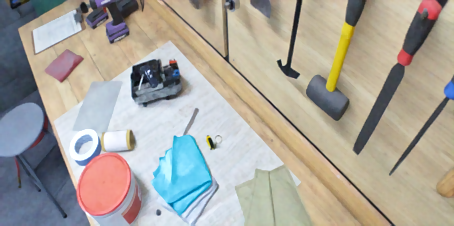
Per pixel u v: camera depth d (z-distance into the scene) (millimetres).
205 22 1114
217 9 993
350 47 600
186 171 965
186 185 922
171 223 904
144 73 1054
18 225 1834
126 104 1187
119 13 1364
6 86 2334
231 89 1204
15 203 1926
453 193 477
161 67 1091
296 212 903
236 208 922
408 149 524
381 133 634
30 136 1476
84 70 1324
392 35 503
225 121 1113
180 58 1320
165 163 998
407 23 468
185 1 1173
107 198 810
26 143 1451
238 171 994
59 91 1258
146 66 1060
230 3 796
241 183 968
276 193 940
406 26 472
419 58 478
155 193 964
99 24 1505
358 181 783
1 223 1847
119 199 807
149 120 1135
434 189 573
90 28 1505
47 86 1282
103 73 1303
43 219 1853
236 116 1123
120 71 1303
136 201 891
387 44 520
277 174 978
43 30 1526
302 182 960
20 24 2170
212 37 1126
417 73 494
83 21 1541
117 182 838
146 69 1058
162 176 972
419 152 565
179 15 1392
